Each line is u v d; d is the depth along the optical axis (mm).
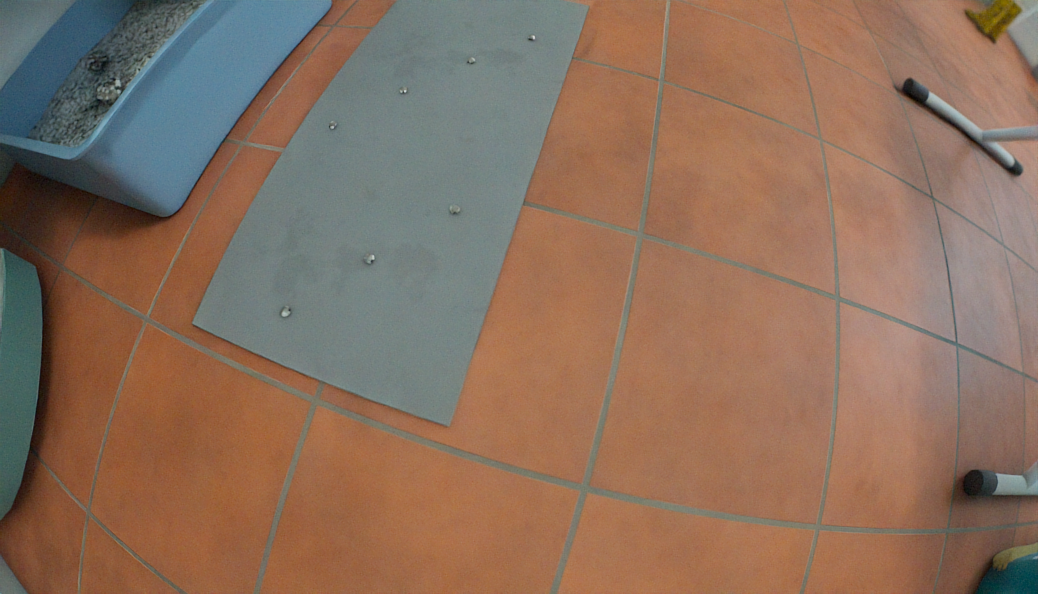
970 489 218
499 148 343
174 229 317
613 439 262
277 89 379
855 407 266
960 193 359
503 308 294
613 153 347
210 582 212
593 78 382
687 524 240
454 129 350
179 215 322
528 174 333
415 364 276
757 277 306
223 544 225
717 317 294
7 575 155
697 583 224
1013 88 546
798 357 282
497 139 346
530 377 277
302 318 286
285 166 337
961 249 326
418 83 373
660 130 359
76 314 283
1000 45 676
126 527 219
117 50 380
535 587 226
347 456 255
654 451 259
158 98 252
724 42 420
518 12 420
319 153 341
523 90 370
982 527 209
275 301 290
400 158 338
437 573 228
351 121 355
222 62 307
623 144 351
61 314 282
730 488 248
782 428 262
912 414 261
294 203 322
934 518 223
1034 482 186
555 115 362
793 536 232
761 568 225
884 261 316
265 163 342
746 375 277
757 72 402
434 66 382
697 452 258
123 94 215
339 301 291
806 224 327
